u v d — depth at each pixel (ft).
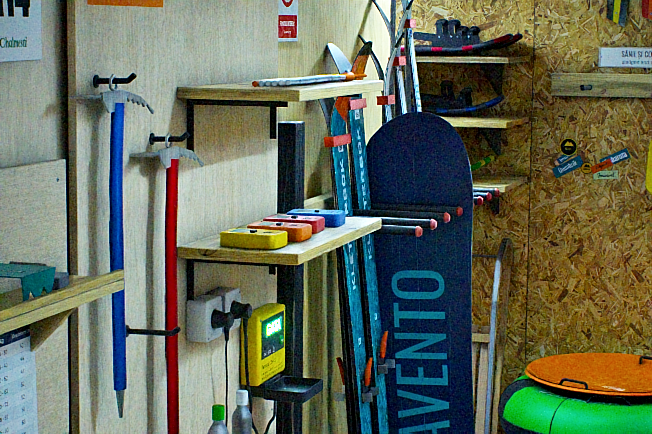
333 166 11.775
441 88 19.577
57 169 7.800
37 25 7.717
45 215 7.701
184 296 9.488
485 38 19.909
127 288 8.687
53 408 7.883
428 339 12.669
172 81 9.154
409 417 12.826
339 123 11.916
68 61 7.966
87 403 8.270
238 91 9.092
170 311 8.955
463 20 19.973
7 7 7.395
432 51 18.539
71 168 8.032
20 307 6.771
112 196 8.182
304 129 11.288
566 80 19.548
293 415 11.364
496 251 20.190
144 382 8.973
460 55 19.393
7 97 7.481
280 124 11.123
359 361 12.039
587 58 19.528
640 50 19.265
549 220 19.921
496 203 19.912
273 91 9.023
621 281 19.719
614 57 19.376
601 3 19.393
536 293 20.087
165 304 8.998
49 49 7.866
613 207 19.642
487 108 19.889
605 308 19.824
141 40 8.708
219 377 10.123
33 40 7.681
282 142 11.134
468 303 12.513
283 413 11.378
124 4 8.469
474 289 20.343
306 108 11.872
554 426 17.407
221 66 9.895
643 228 19.554
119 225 8.217
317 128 12.159
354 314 11.991
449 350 12.626
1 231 7.290
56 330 7.873
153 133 8.911
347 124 12.164
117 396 8.335
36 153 7.787
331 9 12.359
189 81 9.402
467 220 12.410
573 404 17.489
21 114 7.621
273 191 10.965
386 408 12.647
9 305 7.001
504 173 20.036
